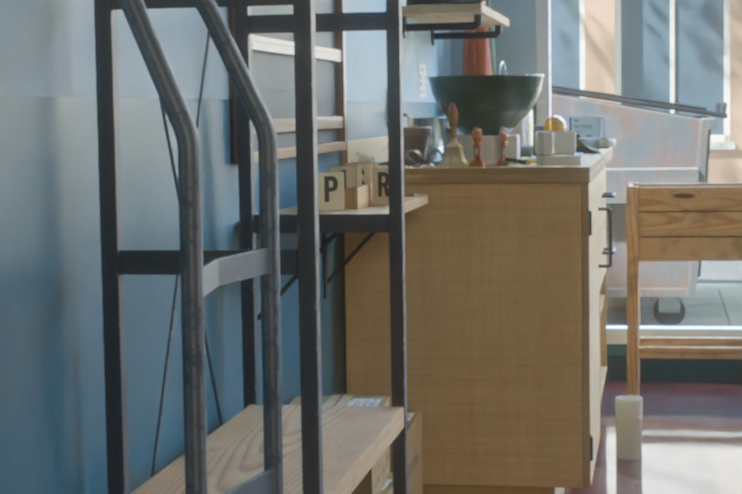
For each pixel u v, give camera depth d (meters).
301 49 2.243
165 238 2.739
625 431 5.018
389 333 4.264
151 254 2.311
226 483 2.440
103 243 2.311
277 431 2.142
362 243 4.008
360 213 3.356
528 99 4.344
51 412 2.225
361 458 2.609
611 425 5.568
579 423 4.202
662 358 6.437
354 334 4.280
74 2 2.316
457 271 4.222
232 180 3.169
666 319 8.018
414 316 4.250
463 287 4.223
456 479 4.266
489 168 4.176
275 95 3.463
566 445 4.212
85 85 2.359
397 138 3.014
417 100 5.589
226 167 3.126
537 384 4.212
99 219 2.417
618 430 5.034
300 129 2.252
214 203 3.041
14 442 2.097
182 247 1.789
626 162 7.836
